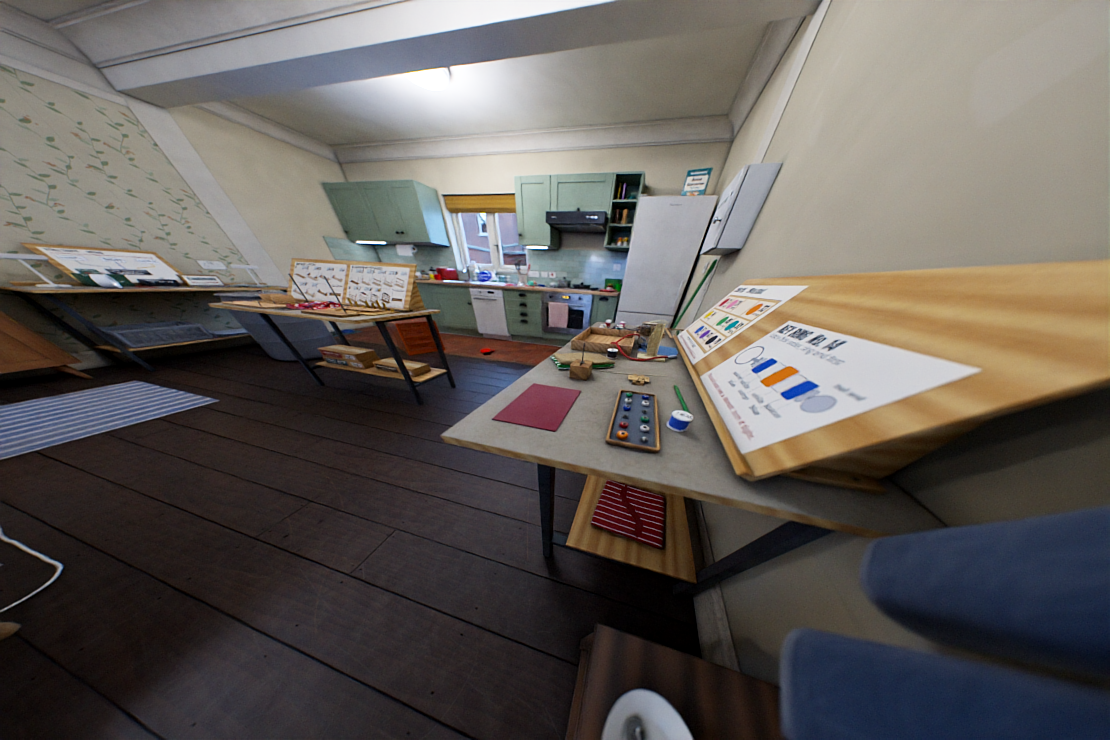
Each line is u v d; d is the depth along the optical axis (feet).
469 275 10.179
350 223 9.469
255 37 4.143
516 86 5.338
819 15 2.894
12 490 2.747
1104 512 0.390
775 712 0.937
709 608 1.864
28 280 4.979
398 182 8.075
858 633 0.953
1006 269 0.712
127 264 5.706
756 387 1.198
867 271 1.344
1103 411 0.591
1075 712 0.281
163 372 5.759
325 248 9.290
